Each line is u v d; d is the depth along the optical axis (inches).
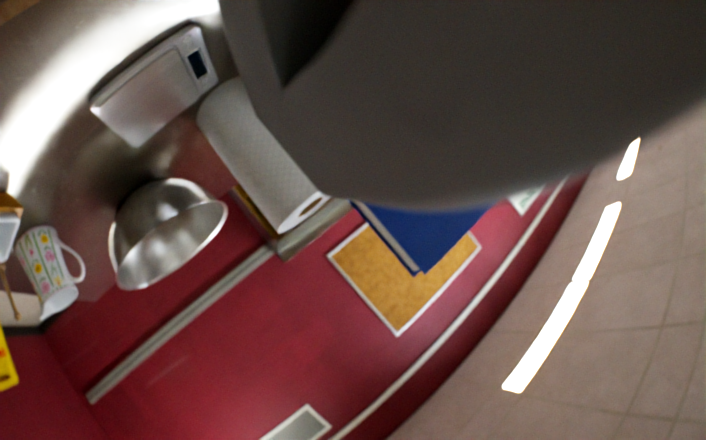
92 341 76.58
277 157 17.03
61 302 13.11
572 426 46.01
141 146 15.98
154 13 9.39
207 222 25.02
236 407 85.03
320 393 92.97
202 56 13.37
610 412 40.67
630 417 35.41
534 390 65.95
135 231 16.00
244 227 101.28
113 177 15.76
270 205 17.38
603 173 136.51
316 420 89.88
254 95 2.52
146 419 74.84
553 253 121.65
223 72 16.51
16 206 8.57
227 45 14.72
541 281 111.73
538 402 60.94
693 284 42.98
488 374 88.37
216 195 30.89
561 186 143.10
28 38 5.27
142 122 13.46
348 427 90.67
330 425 90.28
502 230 125.55
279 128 2.57
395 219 27.80
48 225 12.83
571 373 60.20
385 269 108.56
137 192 17.78
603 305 69.83
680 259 52.06
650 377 38.35
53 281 11.66
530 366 76.20
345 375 96.51
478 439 64.58
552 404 56.58
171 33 11.10
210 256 96.08
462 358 107.23
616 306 64.54
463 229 28.90
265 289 97.93
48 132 9.11
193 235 25.36
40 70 6.69
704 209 52.13
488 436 63.02
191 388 82.92
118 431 69.82
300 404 90.41
